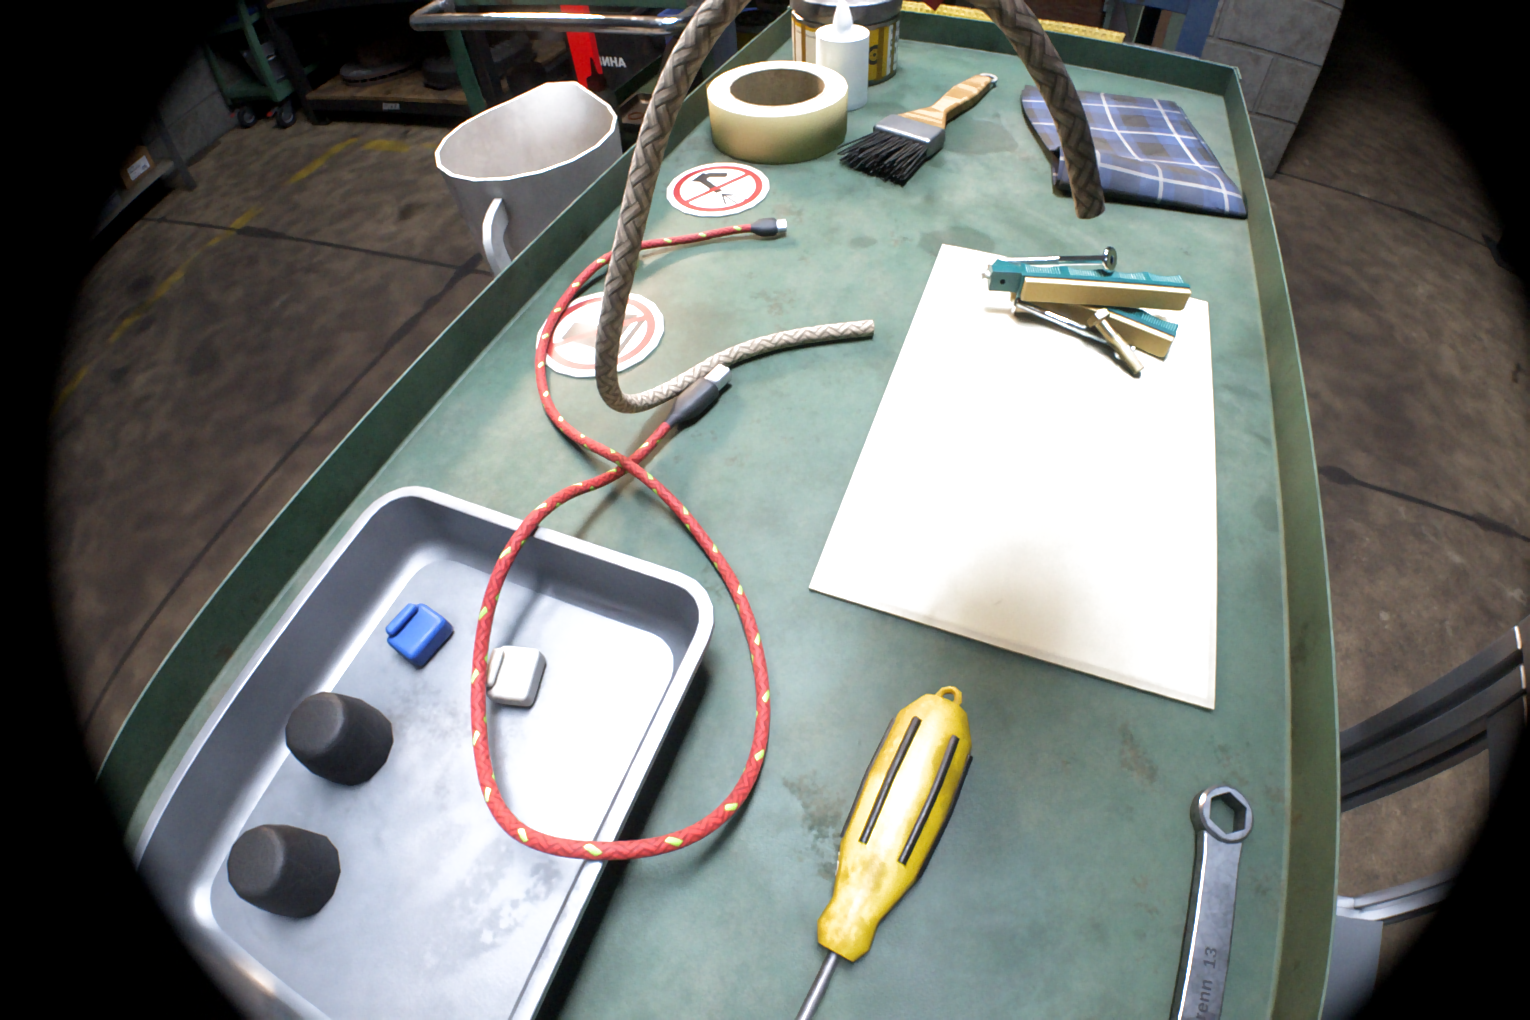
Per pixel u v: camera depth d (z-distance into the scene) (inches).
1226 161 19.80
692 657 9.17
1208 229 17.43
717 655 10.63
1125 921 8.22
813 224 17.65
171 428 58.93
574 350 14.87
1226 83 22.41
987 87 22.19
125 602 47.40
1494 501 49.98
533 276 15.92
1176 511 11.91
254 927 8.02
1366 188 80.59
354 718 8.96
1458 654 42.23
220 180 91.04
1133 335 14.23
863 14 20.73
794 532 11.96
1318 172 82.41
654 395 12.95
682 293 16.05
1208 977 7.52
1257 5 65.56
